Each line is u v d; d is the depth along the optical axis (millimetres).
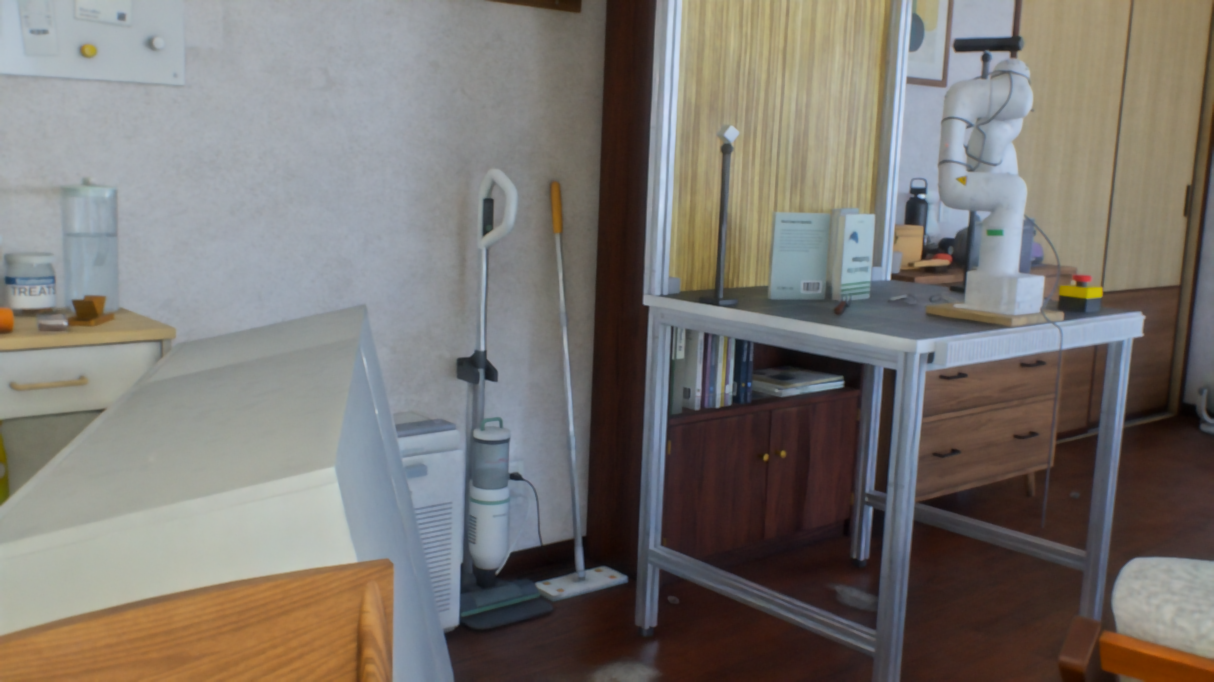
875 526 3701
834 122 3038
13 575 1084
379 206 2759
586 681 2543
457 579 2728
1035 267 3894
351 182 2705
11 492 2308
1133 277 5214
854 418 3517
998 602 3099
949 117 2478
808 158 2992
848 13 3012
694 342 3127
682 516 3112
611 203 3118
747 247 2891
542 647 2707
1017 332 2321
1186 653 1080
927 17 3923
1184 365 5540
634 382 3097
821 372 3600
